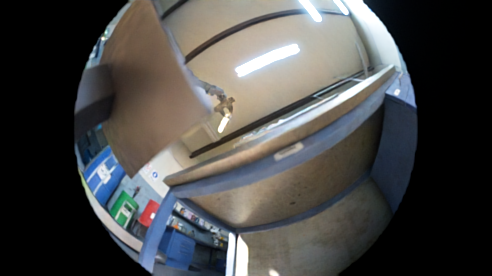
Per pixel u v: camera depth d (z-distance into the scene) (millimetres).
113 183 559
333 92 2526
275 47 2200
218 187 296
